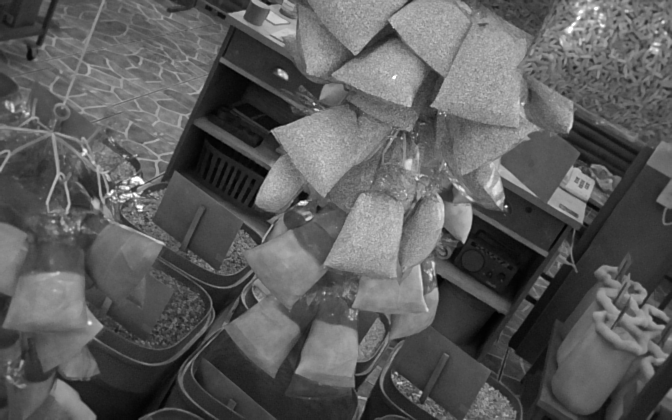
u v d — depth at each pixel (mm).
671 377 1996
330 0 821
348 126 888
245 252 2301
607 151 6224
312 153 872
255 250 2335
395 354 2251
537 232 3535
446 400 2044
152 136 4518
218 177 4045
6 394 1429
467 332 3912
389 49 835
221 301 2166
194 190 2092
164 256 2124
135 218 2198
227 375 2066
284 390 2050
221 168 4023
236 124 3916
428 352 2045
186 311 1957
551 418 3376
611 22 326
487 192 867
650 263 4025
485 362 4128
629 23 326
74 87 4581
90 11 5618
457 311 3865
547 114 887
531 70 339
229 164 4001
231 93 4124
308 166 875
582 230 6405
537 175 1484
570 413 3351
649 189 3936
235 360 2050
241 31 3664
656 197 3937
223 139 3850
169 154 4435
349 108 908
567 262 3791
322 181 878
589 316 3545
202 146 4174
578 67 333
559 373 3387
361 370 2105
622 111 350
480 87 808
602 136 6203
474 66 809
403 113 866
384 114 875
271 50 3649
